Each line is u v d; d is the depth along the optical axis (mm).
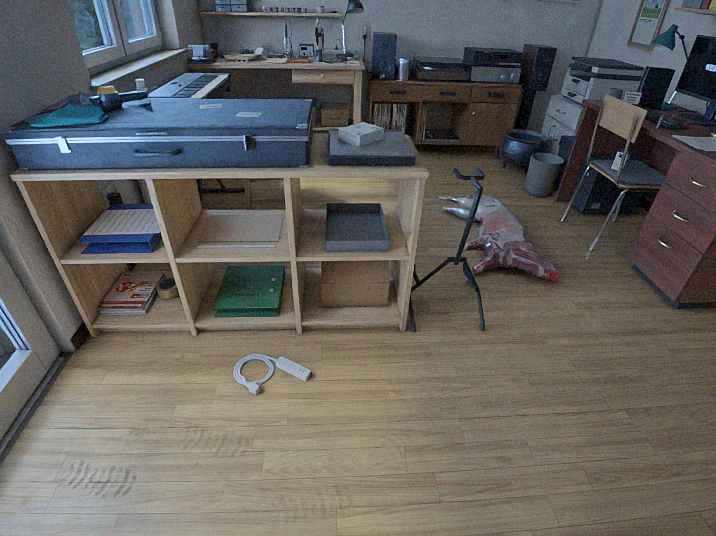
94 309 1674
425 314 1875
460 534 1105
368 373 1579
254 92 3606
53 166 1263
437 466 1271
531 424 1404
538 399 1493
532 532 1110
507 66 3318
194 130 1230
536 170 2905
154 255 1494
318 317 1739
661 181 2174
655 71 2277
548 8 3328
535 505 1173
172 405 1426
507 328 1811
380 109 3390
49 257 1474
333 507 1159
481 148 3906
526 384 1551
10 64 1263
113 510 1121
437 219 2654
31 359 1422
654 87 2328
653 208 2018
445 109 3764
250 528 1103
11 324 1352
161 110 1379
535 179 2942
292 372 1551
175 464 1247
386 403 1465
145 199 2199
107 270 1780
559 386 1545
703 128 2083
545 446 1334
